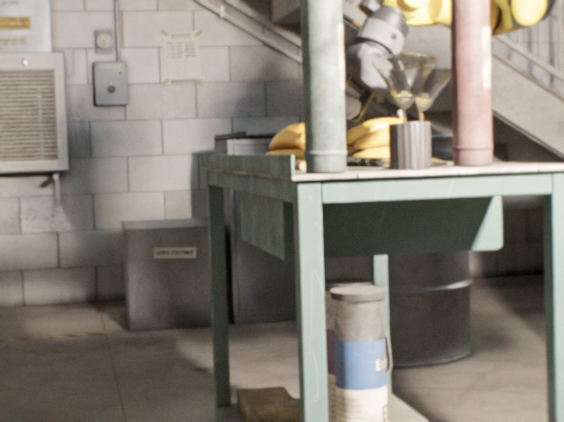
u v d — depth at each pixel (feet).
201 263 16.206
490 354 13.488
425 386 11.845
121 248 19.443
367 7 6.508
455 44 5.405
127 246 15.998
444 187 5.023
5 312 18.455
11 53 17.971
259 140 16.312
